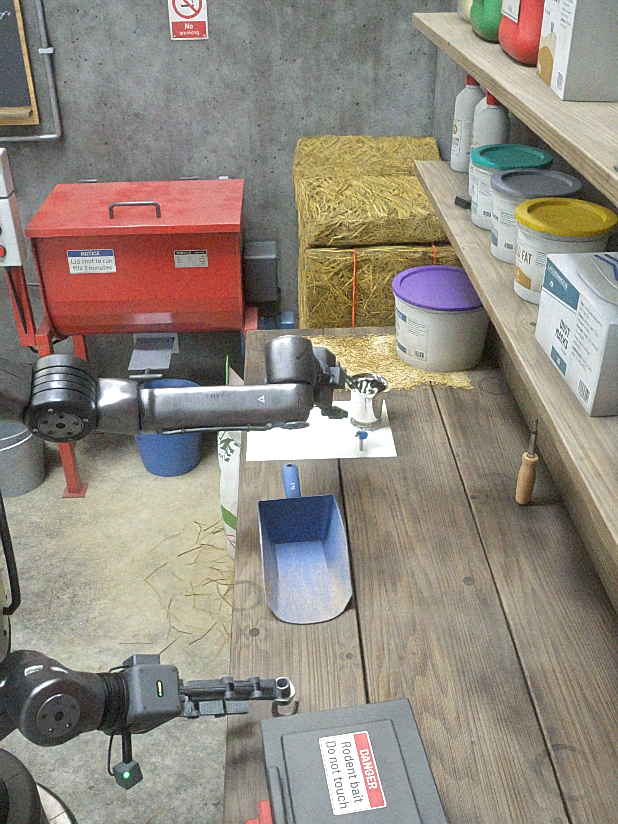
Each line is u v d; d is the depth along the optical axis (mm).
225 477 2436
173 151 2744
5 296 3006
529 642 1200
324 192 2148
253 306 2682
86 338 3117
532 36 1091
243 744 1059
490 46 1275
